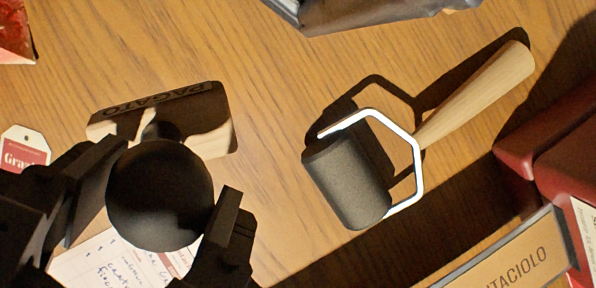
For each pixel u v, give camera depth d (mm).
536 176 288
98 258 322
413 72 327
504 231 365
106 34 293
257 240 337
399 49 322
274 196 332
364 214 303
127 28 294
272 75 315
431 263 361
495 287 286
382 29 318
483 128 343
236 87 313
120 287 329
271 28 308
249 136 321
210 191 129
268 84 315
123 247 323
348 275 352
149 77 303
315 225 340
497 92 308
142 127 163
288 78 316
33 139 298
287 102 320
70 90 296
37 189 95
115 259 324
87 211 123
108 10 290
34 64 288
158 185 118
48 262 103
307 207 337
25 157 299
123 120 160
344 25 189
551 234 285
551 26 335
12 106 291
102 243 320
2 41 254
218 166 322
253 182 328
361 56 320
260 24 306
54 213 95
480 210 357
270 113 320
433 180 346
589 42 342
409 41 322
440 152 342
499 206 359
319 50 315
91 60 295
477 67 333
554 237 285
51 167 106
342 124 301
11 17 265
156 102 164
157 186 118
